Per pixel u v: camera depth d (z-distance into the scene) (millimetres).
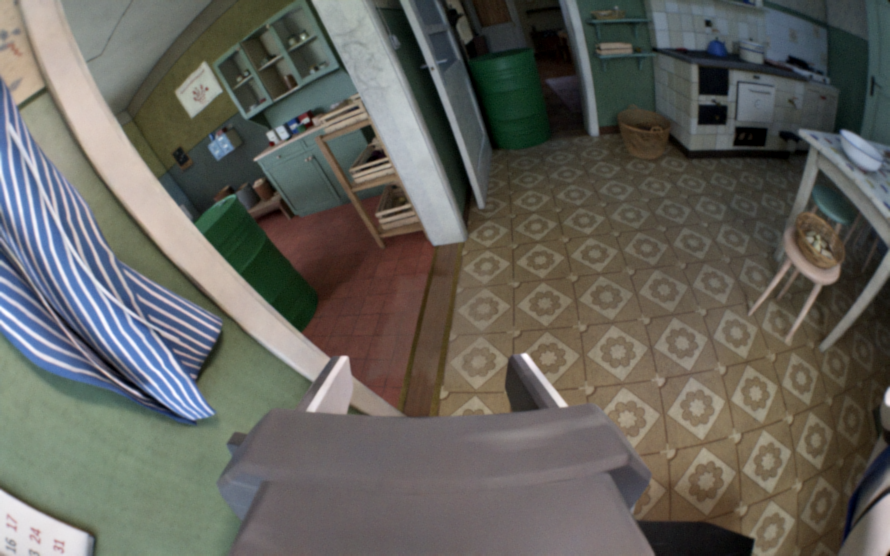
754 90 1045
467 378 1265
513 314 1413
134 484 201
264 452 56
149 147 2983
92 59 915
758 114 1155
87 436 166
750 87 1047
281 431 64
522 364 126
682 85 1404
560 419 69
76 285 158
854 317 360
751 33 951
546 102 3345
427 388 1294
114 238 251
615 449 56
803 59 787
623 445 57
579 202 1802
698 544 384
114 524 141
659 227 1428
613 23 1543
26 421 90
